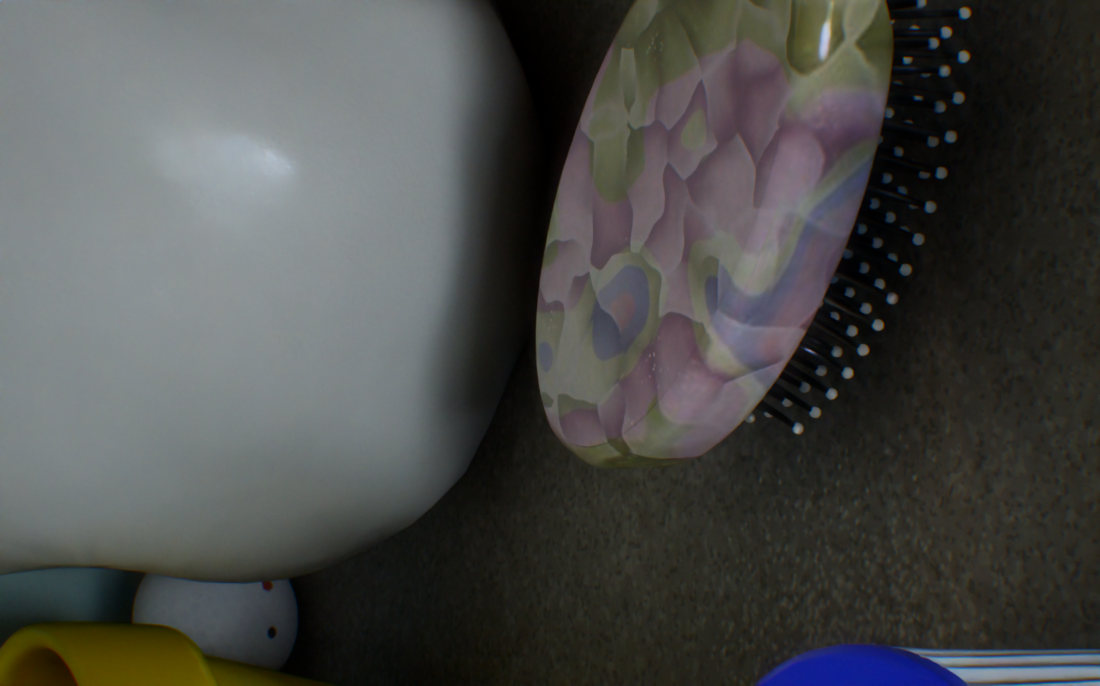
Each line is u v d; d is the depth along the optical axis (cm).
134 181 60.2
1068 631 51.3
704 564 61.4
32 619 80.6
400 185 62.5
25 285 59.3
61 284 59.5
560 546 66.7
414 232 62.9
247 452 63.0
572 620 66.0
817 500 58.0
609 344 56.7
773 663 59.1
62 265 59.4
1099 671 43.4
